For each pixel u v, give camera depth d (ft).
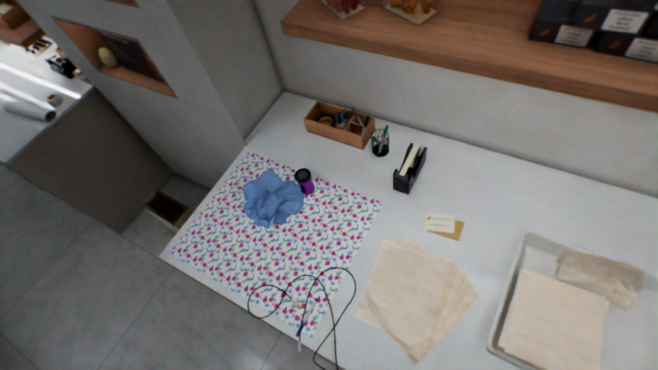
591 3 2.161
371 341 3.675
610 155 3.879
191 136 6.493
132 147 8.146
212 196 5.007
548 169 4.410
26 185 10.061
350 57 4.619
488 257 3.947
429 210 4.366
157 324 7.277
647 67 2.239
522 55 2.466
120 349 7.120
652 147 3.570
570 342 3.210
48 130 6.535
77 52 5.962
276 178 4.989
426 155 4.809
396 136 5.064
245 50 4.850
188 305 7.391
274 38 5.049
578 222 3.999
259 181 4.982
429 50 2.645
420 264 4.008
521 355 3.215
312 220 4.543
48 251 8.702
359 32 2.894
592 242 3.859
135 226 8.694
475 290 3.780
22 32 6.433
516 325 3.351
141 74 5.865
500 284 3.776
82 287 8.015
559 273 3.642
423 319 3.697
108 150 7.670
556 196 4.205
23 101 6.993
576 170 4.271
